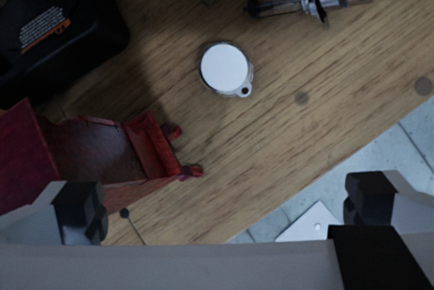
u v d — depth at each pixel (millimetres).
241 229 308
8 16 341
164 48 325
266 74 308
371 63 292
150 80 327
